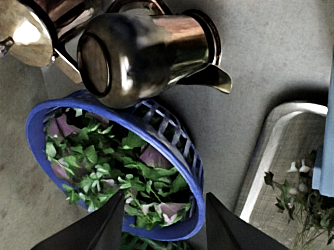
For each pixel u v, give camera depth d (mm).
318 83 308
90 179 389
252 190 421
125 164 390
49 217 682
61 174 453
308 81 311
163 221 430
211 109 384
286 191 372
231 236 131
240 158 416
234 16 300
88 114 370
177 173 404
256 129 375
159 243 562
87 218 141
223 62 336
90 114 363
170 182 400
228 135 399
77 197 429
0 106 455
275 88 330
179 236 438
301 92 321
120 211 167
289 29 287
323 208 363
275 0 277
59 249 115
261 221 481
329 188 215
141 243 568
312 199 349
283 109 317
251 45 312
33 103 516
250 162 383
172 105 406
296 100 308
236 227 138
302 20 278
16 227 587
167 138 380
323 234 441
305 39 287
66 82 465
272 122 332
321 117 329
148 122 378
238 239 127
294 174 394
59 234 126
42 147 462
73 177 444
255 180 403
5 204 537
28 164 557
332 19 268
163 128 356
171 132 386
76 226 133
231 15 301
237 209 452
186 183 378
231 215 150
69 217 766
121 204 170
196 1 306
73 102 345
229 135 398
